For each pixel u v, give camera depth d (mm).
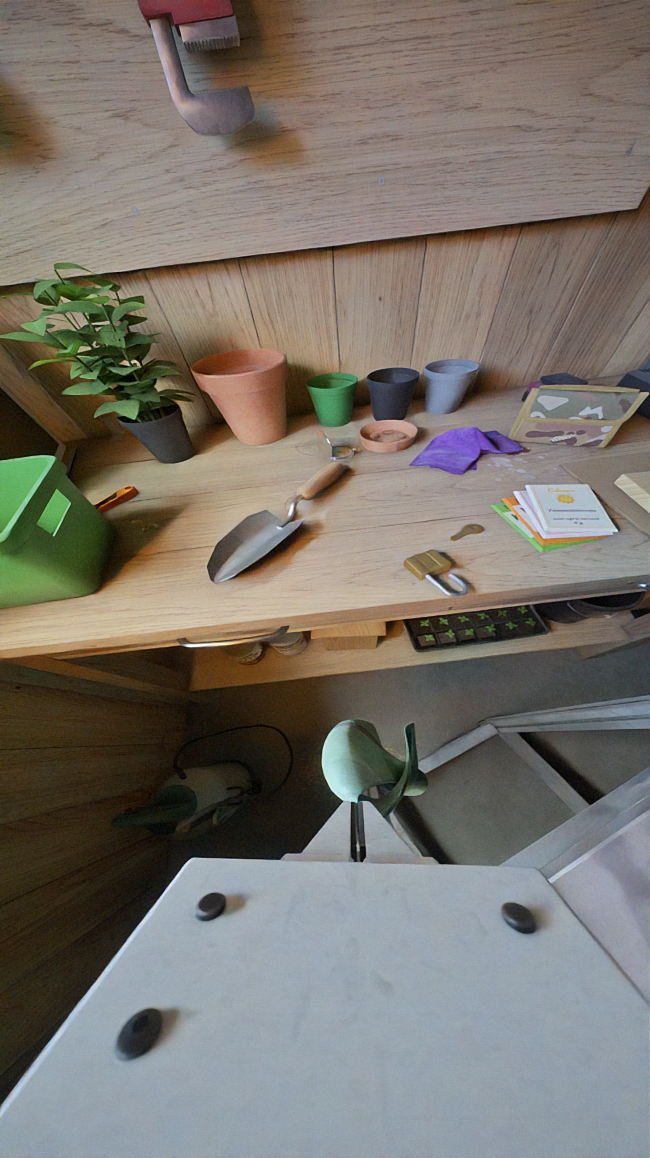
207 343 527
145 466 560
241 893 70
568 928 60
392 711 1057
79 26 280
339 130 342
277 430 561
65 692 652
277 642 869
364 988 50
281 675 921
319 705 1088
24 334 371
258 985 51
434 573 351
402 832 757
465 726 1012
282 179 367
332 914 64
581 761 929
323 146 350
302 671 924
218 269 447
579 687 1060
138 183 359
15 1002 468
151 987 51
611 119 354
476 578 350
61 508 408
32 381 551
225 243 409
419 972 52
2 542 262
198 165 353
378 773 229
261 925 62
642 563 345
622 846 196
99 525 403
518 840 831
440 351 575
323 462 523
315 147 350
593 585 349
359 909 65
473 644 881
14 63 292
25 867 516
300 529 423
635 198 411
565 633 936
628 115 352
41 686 605
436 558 353
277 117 331
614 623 944
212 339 522
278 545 407
